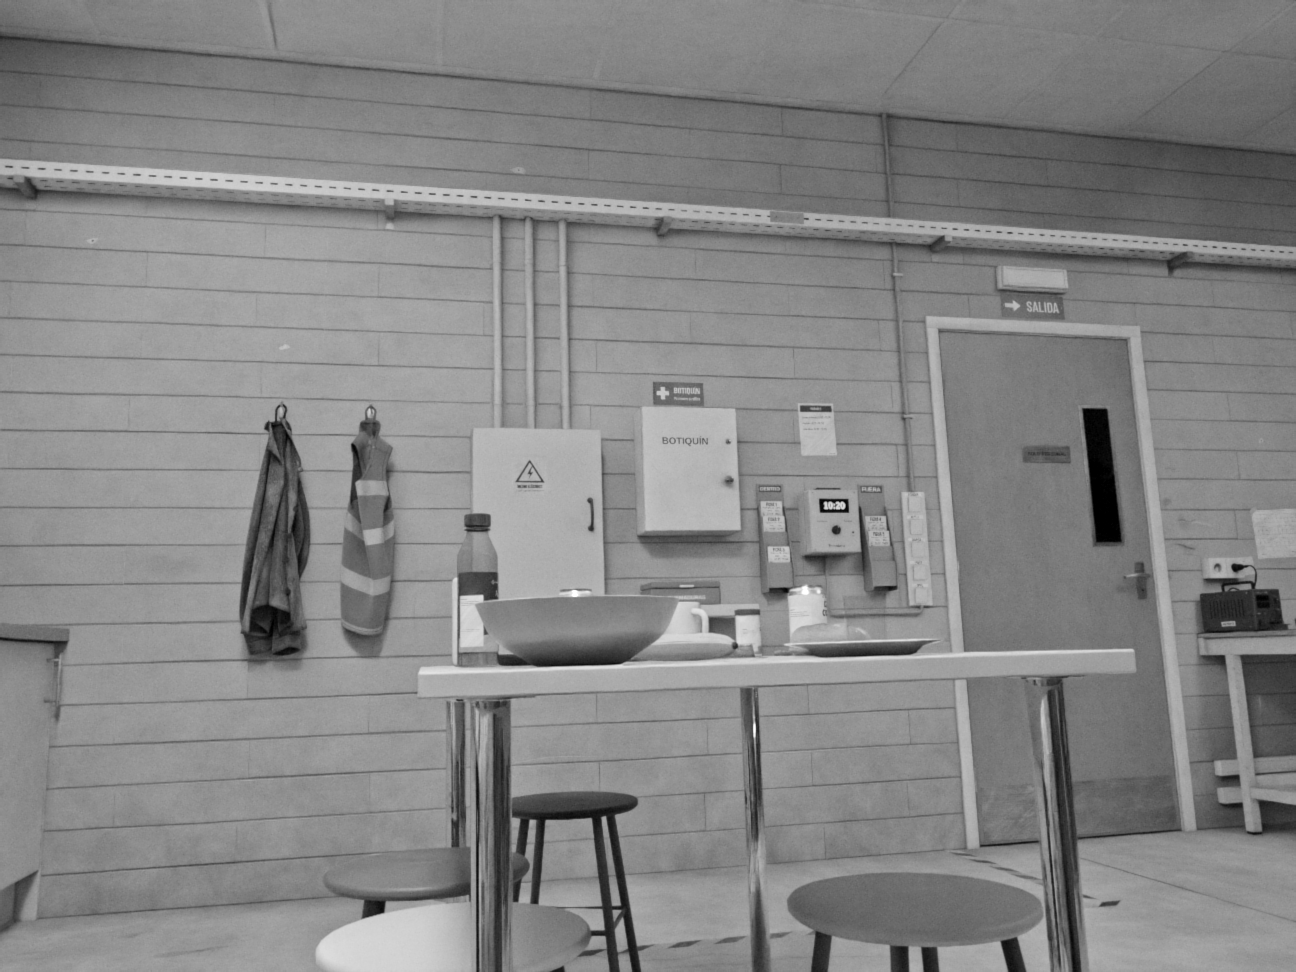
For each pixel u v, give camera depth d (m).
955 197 4.302
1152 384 4.355
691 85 4.034
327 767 3.395
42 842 3.174
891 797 3.796
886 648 1.196
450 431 3.675
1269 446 4.431
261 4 3.451
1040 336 4.276
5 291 3.432
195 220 3.611
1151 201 4.519
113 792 3.247
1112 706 4.056
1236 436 4.402
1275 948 2.471
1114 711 4.054
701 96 4.108
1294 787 4.124
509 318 3.794
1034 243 4.238
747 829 2.080
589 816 2.119
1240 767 3.970
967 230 4.174
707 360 3.935
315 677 3.436
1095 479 4.210
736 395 3.936
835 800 3.748
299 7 3.480
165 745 3.303
